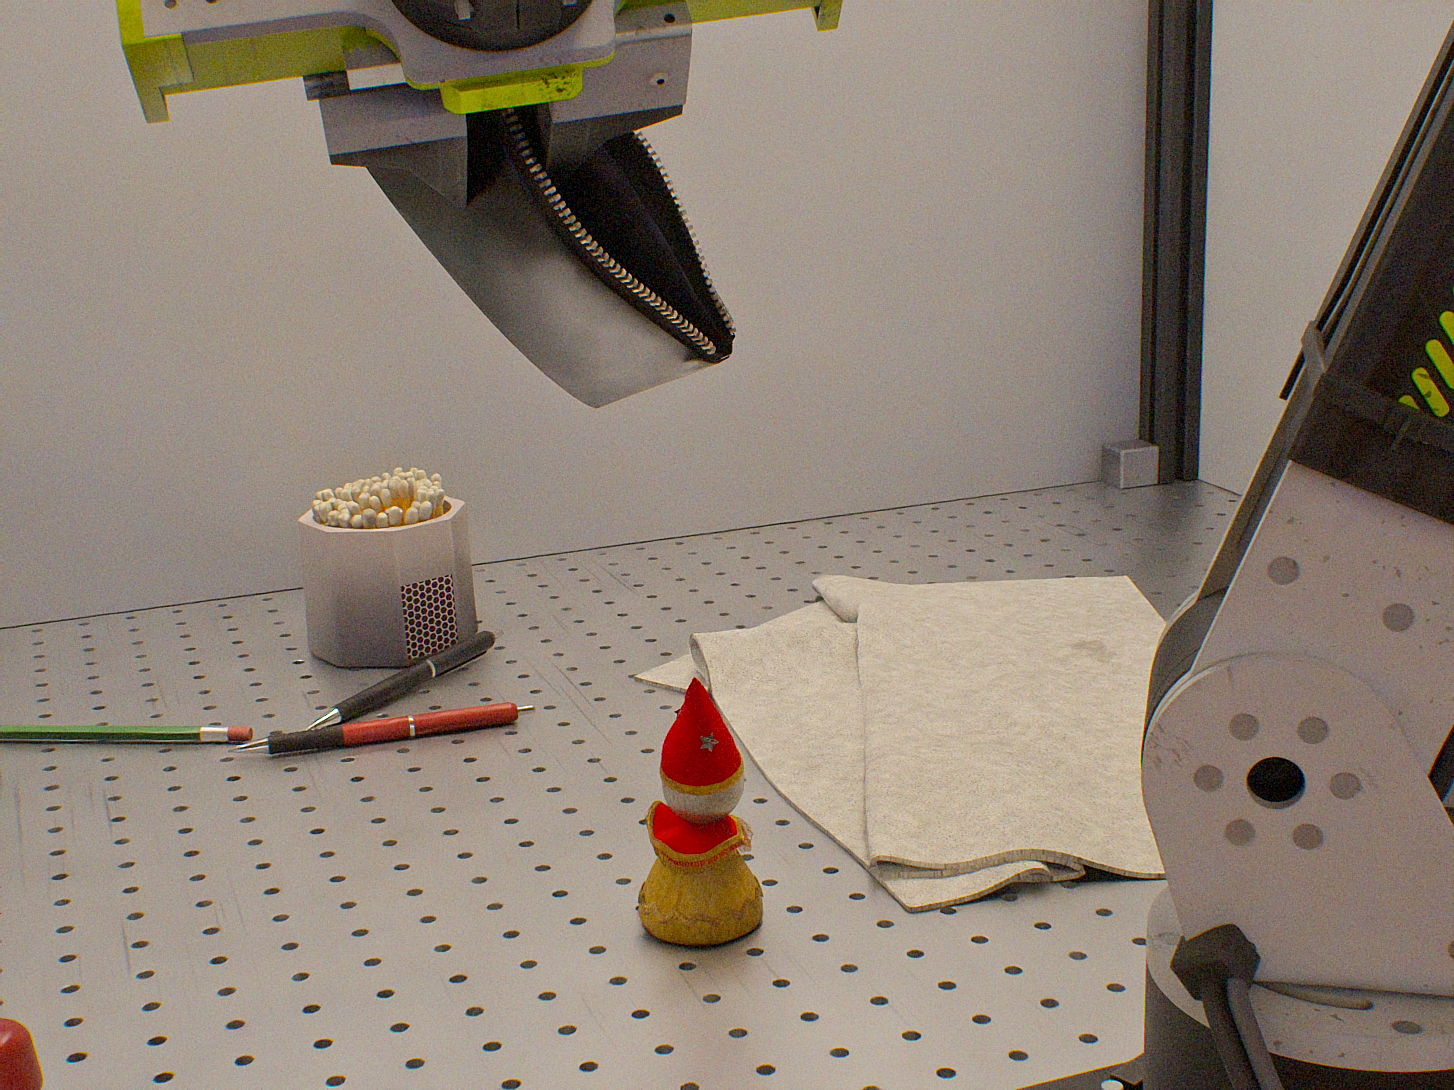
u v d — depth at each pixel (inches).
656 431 47.28
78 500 42.82
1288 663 15.85
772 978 26.30
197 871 30.29
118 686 38.91
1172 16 48.13
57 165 40.93
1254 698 16.00
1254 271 48.31
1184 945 16.71
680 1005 25.68
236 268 42.76
